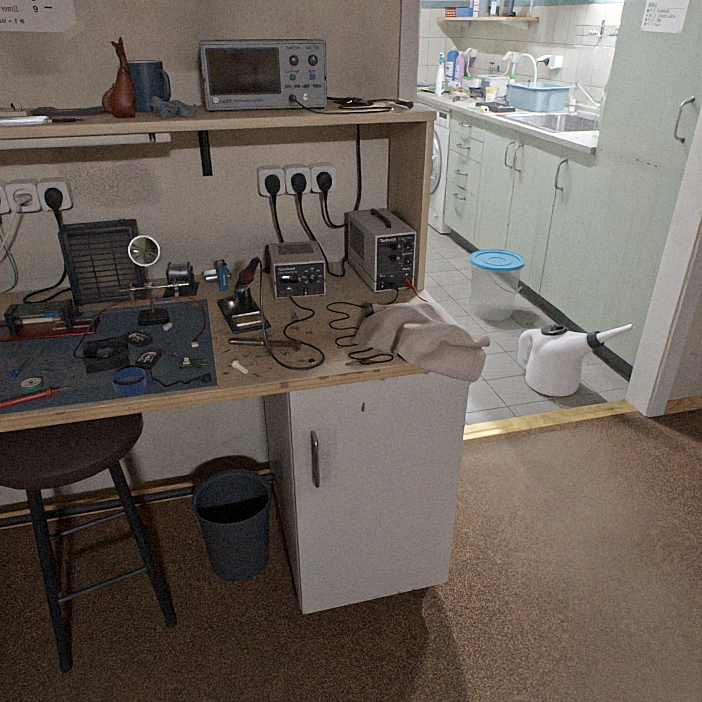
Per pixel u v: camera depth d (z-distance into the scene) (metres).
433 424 1.290
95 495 1.862
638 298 2.379
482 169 3.539
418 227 1.436
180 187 1.501
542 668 1.428
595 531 1.808
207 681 1.401
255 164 1.521
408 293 1.481
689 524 1.832
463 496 1.941
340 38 1.435
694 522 1.840
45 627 1.526
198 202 1.529
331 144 1.546
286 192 1.574
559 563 1.702
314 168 1.514
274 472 1.779
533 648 1.473
